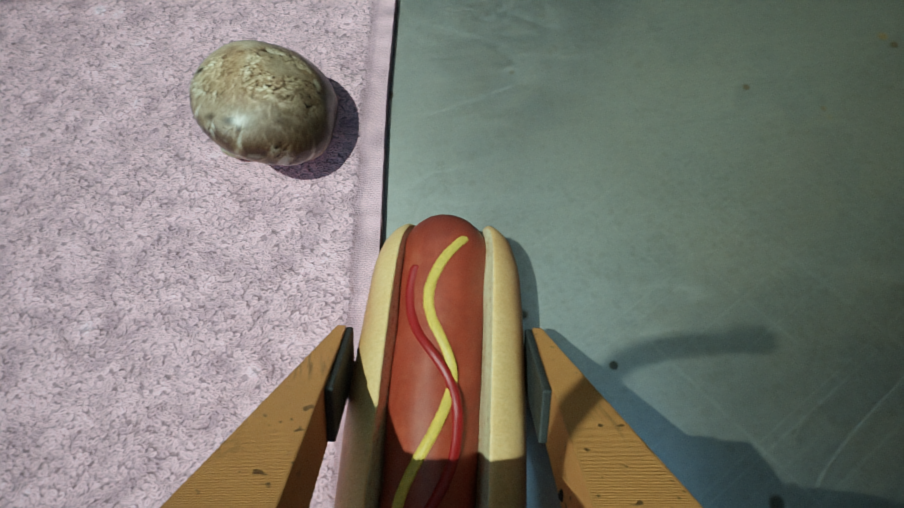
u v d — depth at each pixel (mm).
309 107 182
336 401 137
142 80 224
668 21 226
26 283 193
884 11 223
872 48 216
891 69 212
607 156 204
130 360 180
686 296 183
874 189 194
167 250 194
